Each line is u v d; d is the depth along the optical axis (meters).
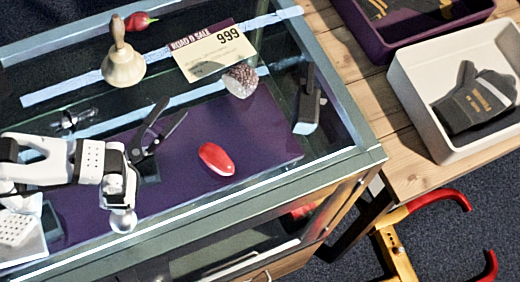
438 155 1.226
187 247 0.950
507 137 1.278
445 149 1.189
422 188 1.226
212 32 1.091
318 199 1.080
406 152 1.259
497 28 1.368
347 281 1.910
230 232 1.002
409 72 1.343
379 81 1.331
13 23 2.198
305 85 0.980
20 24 2.199
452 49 1.365
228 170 0.950
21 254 0.856
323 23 1.385
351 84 1.318
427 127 1.230
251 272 1.465
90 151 0.710
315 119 0.964
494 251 2.013
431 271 1.956
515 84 1.342
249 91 1.007
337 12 1.399
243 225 0.998
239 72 0.999
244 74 1.001
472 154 1.277
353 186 1.118
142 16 1.055
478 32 1.342
